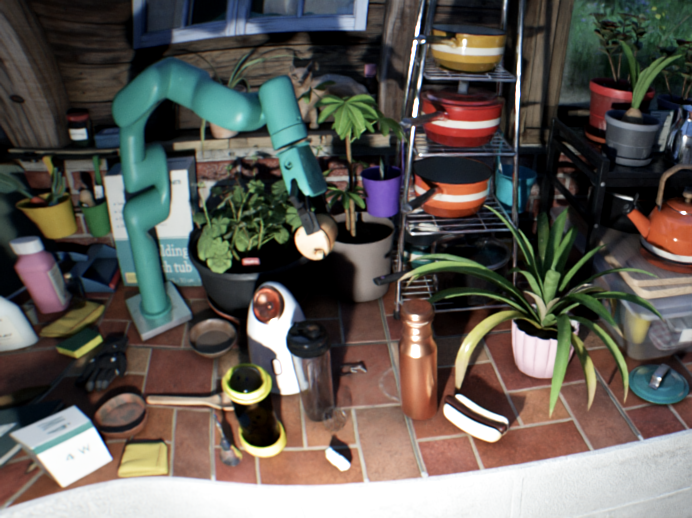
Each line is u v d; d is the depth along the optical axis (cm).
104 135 114.2
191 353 108.6
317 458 96.2
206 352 110.4
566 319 118.4
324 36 149.9
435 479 100.2
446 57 126.9
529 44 166.0
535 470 109.2
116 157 115.4
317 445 99.2
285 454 94.1
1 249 125.7
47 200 107.4
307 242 103.7
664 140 164.3
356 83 153.0
